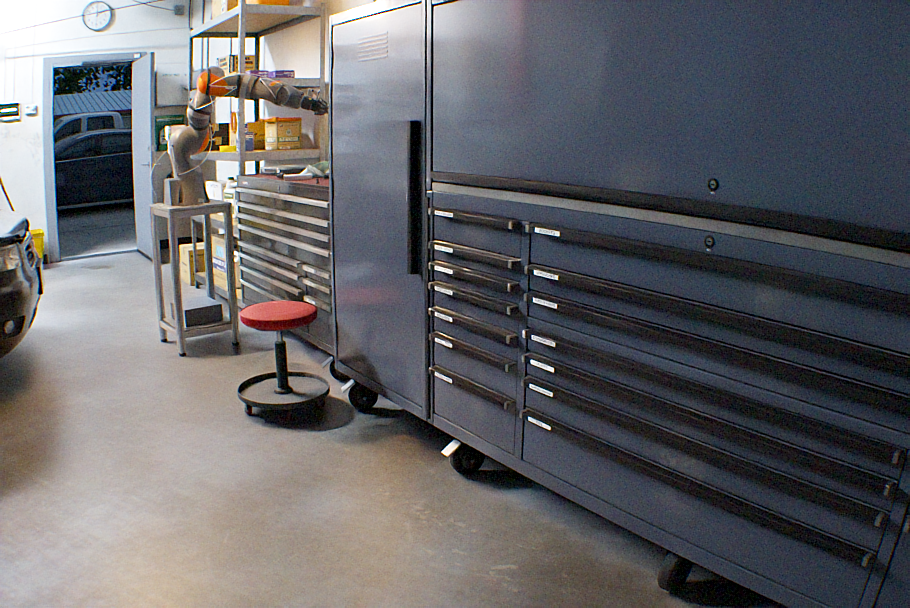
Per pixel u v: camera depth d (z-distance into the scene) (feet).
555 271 6.388
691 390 5.239
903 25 3.490
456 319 7.616
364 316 9.459
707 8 4.697
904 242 3.689
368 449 9.007
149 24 21.988
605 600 5.842
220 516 7.187
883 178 3.832
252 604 5.716
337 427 9.666
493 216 7.053
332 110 9.478
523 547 6.776
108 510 7.056
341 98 9.234
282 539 6.829
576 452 6.513
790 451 4.552
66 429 9.049
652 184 5.416
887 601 3.949
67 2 19.988
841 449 4.287
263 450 8.866
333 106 9.440
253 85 11.525
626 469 6.015
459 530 7.112
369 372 9.563
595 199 5.933
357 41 8.729
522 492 7.908
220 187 16.433
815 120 4.174
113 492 7.466
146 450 8.636
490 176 6.883
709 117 4.878
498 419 7.415
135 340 13.364
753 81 4.515
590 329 6.185
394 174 8.409
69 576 5.734
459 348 7.642
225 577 6.087
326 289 10.899
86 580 5.723
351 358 9.937
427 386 8.378
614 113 5.614
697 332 5.250
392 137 8.342
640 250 5.491
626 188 5.639
